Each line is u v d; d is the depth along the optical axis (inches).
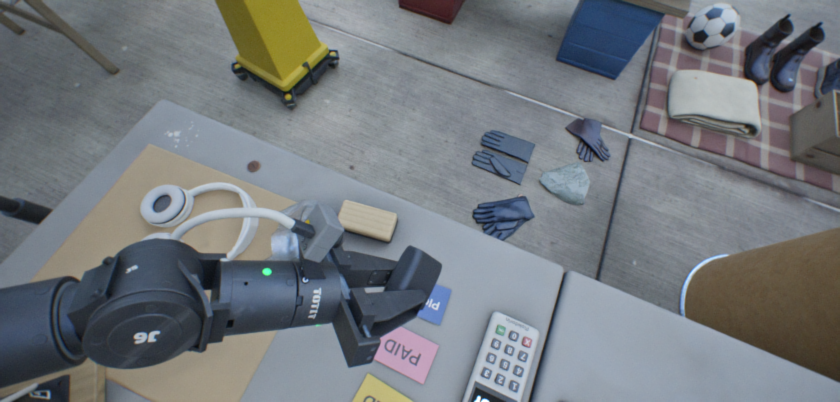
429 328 20.97
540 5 75.53
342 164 58.05
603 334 21.16
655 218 55.98
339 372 19.85
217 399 19.11
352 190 24.49
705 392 20.07
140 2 71.80
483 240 23.33
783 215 56.96
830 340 31.67
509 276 22.40
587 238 54.21
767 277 38.77
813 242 36.72
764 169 60.14
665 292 51.21
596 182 58.28
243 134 26.11
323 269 11.36
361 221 22.18
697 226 55.66
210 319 8.62
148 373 19.49
